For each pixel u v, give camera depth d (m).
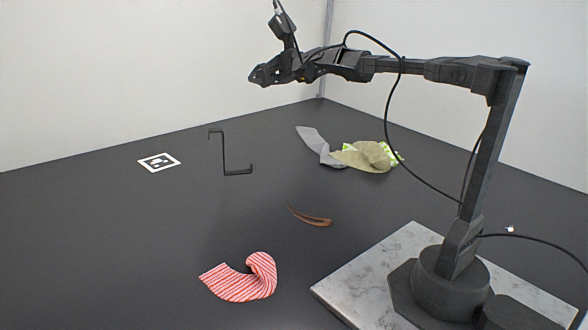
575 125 1.161
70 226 0.909
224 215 0.982
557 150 1.214
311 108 1.733
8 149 1.095
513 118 1.282
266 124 1.536
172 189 1.076
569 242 0.965
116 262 0.813
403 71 0.653
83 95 1.172
